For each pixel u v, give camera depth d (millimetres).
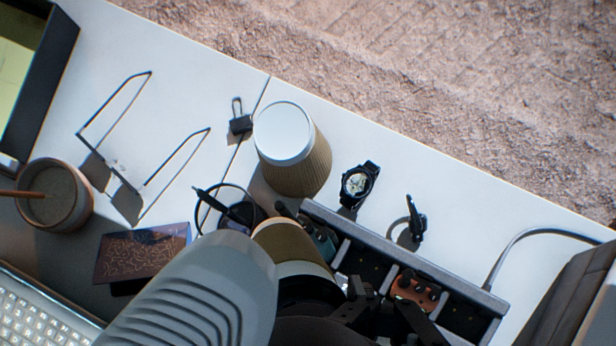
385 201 675
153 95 713
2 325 734
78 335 717
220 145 703
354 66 1398
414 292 545
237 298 108
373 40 1389
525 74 1339
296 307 282
